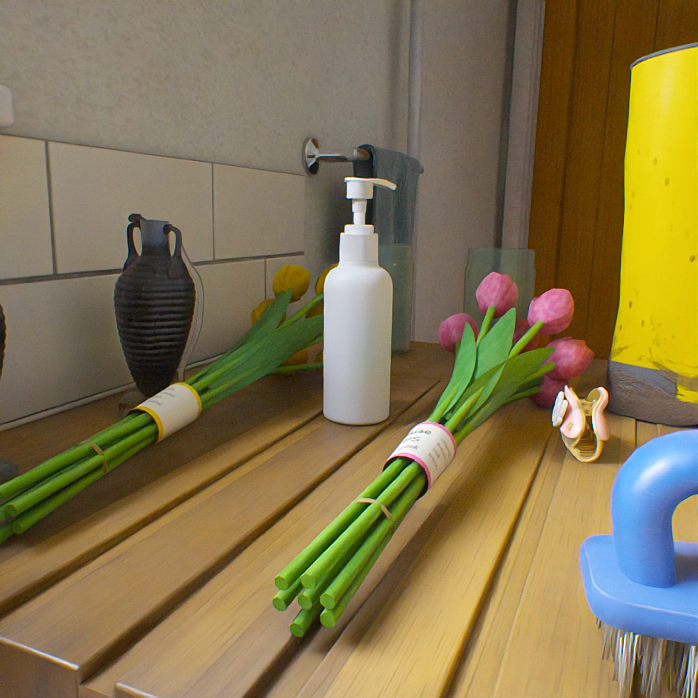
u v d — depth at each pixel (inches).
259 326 20.10
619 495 8.32
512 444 17.31
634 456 8.47
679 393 18.88
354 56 36.82
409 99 41.81
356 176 33.46
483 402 15.65
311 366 21.85
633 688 8.65
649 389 19.34
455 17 54.25
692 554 8.94
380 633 9.36
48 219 18.38
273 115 29.50
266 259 29.59
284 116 30.40
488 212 73.46
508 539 12.47
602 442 15.95
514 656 8.93
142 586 10.41
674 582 8.21
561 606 10.10
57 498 12.20
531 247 76.47
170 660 8.71
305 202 33.13
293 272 23.60
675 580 8.24
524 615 9.85
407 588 10.51
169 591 10.29
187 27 23.54
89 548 11.58
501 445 17.22
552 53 71.54
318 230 34.78
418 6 40.58
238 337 28.00
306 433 18.25
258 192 28.37
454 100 56.38
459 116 58.36
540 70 74.77
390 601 10.14
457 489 14.37
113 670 8.83
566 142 71.17
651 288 18.78
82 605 9.88
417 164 38.79
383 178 34.06
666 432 18.56
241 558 11.69
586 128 68.87
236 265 27.32
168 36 22.68
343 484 14.52
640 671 8.52
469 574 10.96
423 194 50.92
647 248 18.70
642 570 8.12
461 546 11.89
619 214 66.13
